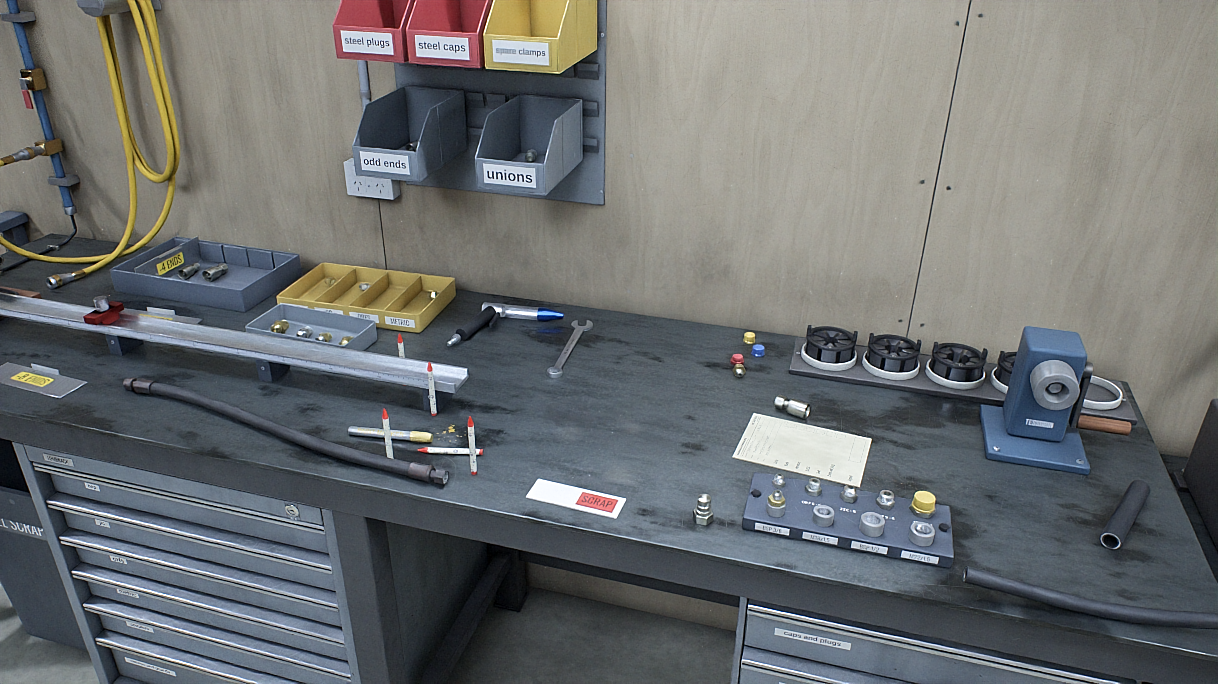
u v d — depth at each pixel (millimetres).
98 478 1708
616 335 1885
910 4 1560
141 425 1565
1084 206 1627
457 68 1849
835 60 1637
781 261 1842
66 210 2295
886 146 1680
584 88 1793
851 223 1765
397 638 1677
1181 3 1446
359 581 1561
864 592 1251
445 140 1807
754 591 1307
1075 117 1566
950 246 1729
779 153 1743
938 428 1581
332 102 1975
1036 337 1484
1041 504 1392
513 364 1771
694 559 1312
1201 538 1550
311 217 2131
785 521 1317
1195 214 1580
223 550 1739
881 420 1602
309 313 1888
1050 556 1286
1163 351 1702
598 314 1973
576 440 1537
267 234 2192
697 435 1554
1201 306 1646
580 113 1793
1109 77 1523
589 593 2428
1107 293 1684
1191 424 1750
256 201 2156
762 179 1776
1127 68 1509
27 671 2198
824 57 1640
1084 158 1591
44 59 2147
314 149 2043
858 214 1753
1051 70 1543
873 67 1624
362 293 1962
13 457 2238
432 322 1930
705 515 1336
